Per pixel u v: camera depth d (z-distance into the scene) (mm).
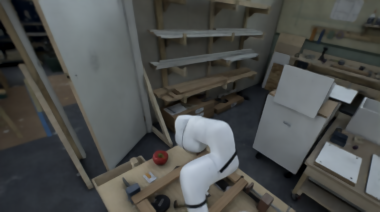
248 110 3132
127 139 1903
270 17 3367
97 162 1817
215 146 448
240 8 2666
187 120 619
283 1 3418
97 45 1305
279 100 1573
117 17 1437
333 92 1811
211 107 2701
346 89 1943
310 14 3201
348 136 1801
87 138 2085
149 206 711
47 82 1345
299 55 3316
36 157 1779
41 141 1961
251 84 4068
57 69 3504
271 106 1689
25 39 1165
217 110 2860
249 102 3404
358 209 1474
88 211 1413
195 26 2229
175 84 2303
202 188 416
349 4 2800
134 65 1772
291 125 1620
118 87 1609
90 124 1384
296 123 1578
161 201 764
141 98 1993
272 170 2015
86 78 1269
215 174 438
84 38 1194
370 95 2598
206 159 447
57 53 1065
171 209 769
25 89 2821
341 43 3055
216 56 2510
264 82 4062
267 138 1873
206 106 2589
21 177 1583
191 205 408
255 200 842
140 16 1715
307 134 1547
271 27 3559
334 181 1302
